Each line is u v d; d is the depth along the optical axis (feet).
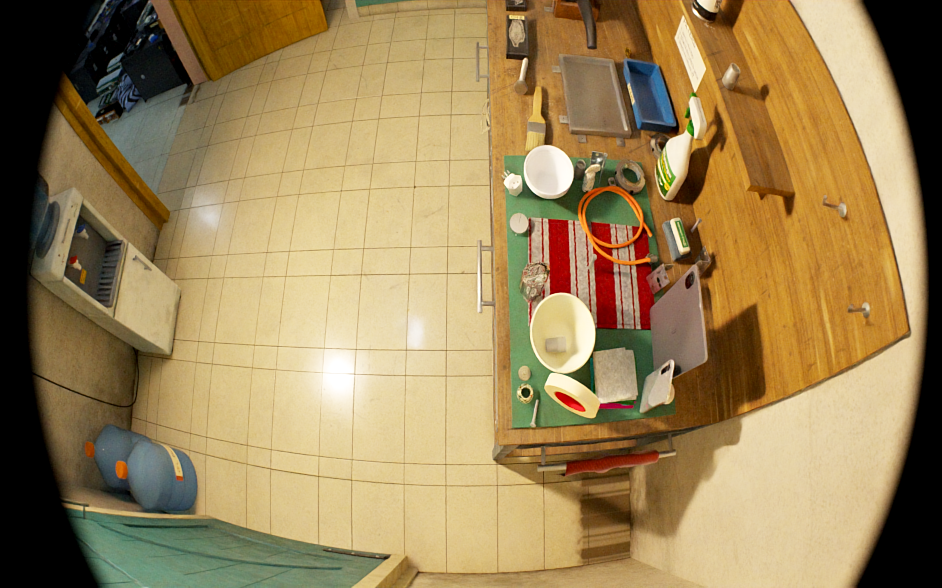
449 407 5.852
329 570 3.902
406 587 4.168
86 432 4.161
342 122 7.416
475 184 6.955
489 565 5.157
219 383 5.877
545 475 5.551
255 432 5.662
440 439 5.712
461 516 5.378
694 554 3.350
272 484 5.427
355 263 6.522
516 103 4.044
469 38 8.103
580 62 4.237
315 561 4.089
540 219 3.604
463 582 4.598
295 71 7.938
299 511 5.324
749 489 2.609
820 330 1.880
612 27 4.493
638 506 5.047
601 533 5.266
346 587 3.251
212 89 7.963
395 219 6.757
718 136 3.105
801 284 2.093
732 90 2.354
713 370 3.209
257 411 5.766
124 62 6.686
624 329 3.318
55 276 3.005
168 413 5.662
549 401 3.147
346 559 4.484
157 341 5.458
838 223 1.684
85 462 3.991
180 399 5.755
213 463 5.460
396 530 5.300
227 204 6.916
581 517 5.351
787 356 2.235
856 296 1.534
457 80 7.703
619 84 4.082
